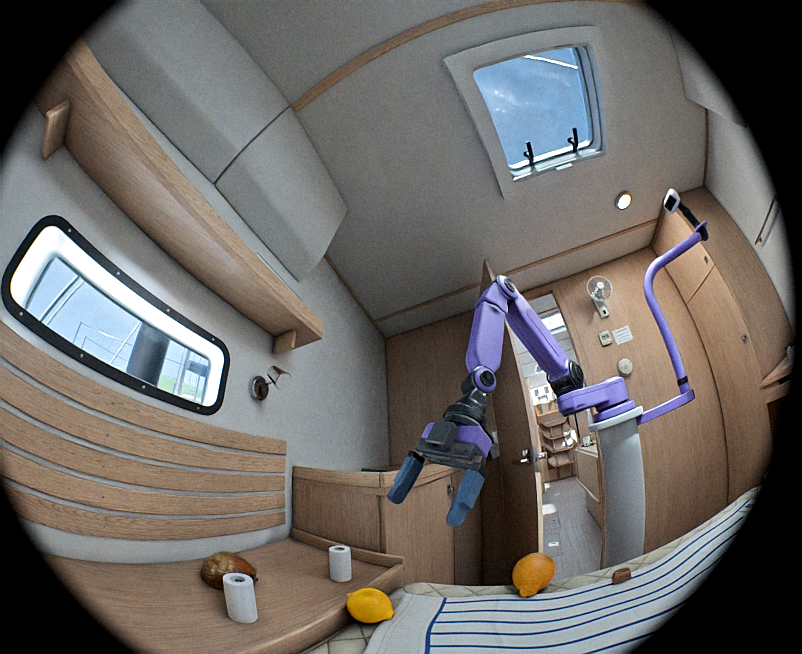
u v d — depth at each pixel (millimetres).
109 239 257
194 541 273
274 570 308
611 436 383
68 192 145
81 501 103
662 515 413
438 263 1302
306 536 507
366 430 1302
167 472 294
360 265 1303
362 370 1434
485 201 951
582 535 1005
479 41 386
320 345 1028
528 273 1362
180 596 117
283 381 608
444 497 752
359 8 300
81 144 123
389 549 428
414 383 1721
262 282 525
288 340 689
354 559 416
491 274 1122
